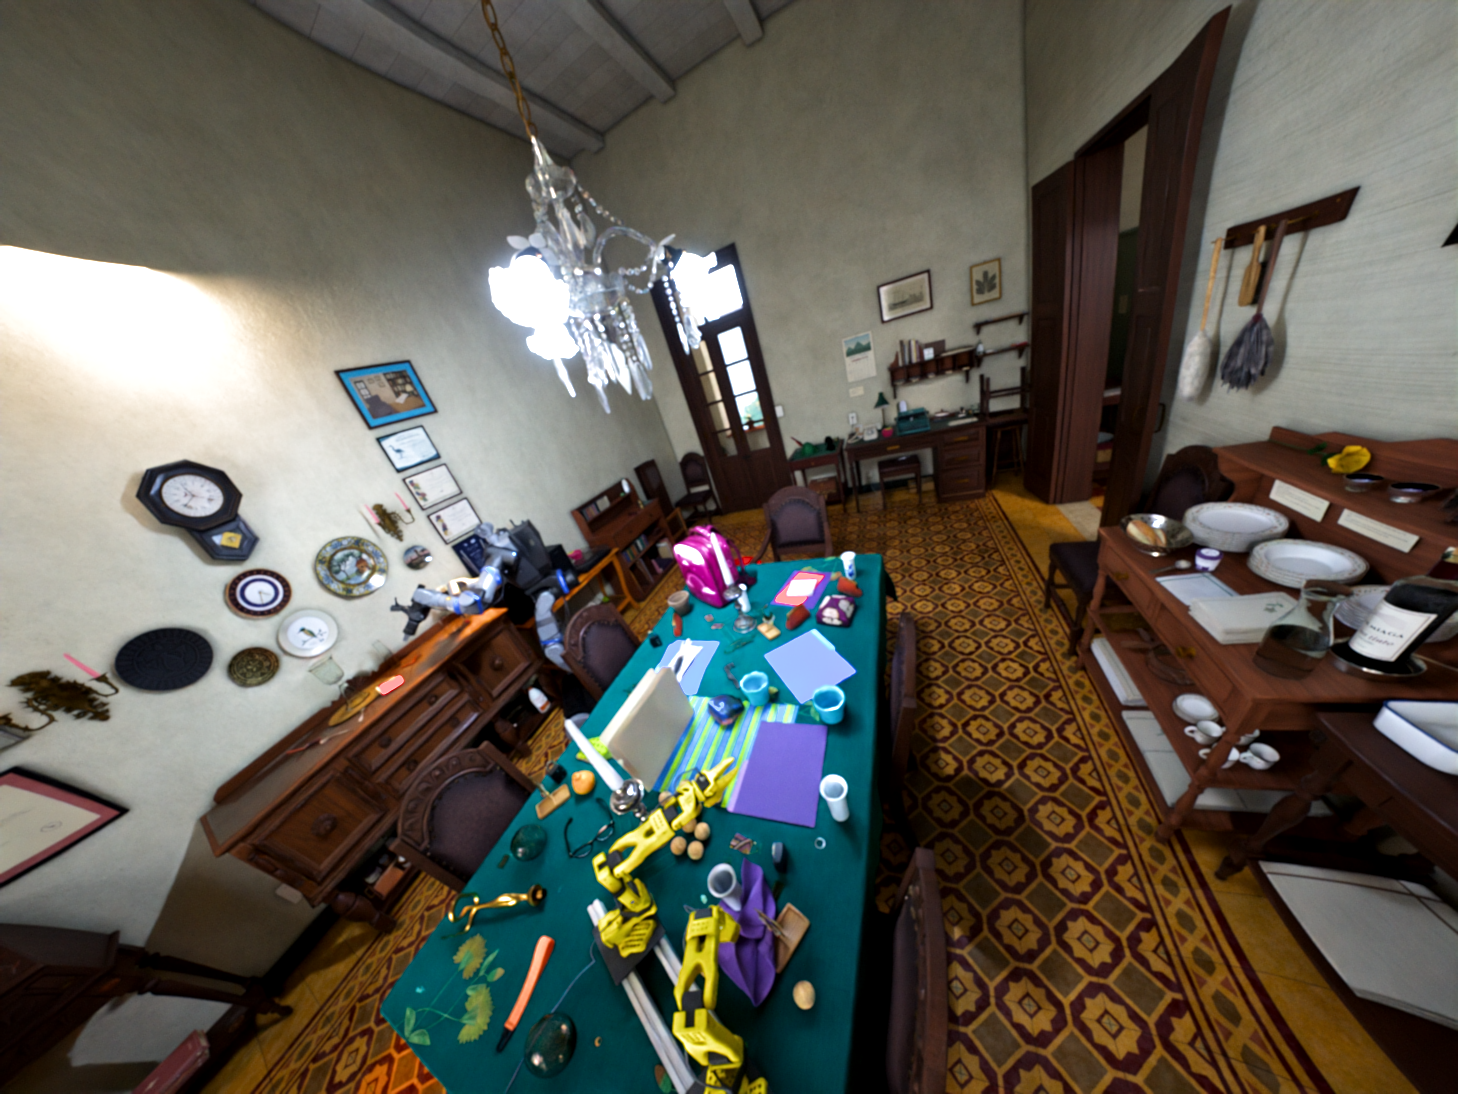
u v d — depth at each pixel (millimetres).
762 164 3151
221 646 1439
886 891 1262
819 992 614
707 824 956
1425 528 633
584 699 2456
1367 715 637
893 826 1298
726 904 781
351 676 1894
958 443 3388
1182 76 1095
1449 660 650
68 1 1189
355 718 1654
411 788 1040
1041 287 2564
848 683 1226
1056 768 1422
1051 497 3057
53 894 1029
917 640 2267
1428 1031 613
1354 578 807
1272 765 891
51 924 1026
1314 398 946
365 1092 1059
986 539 2954
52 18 1162
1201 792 944
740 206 3386
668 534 4308
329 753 1454
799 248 3436
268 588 1597
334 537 1874
